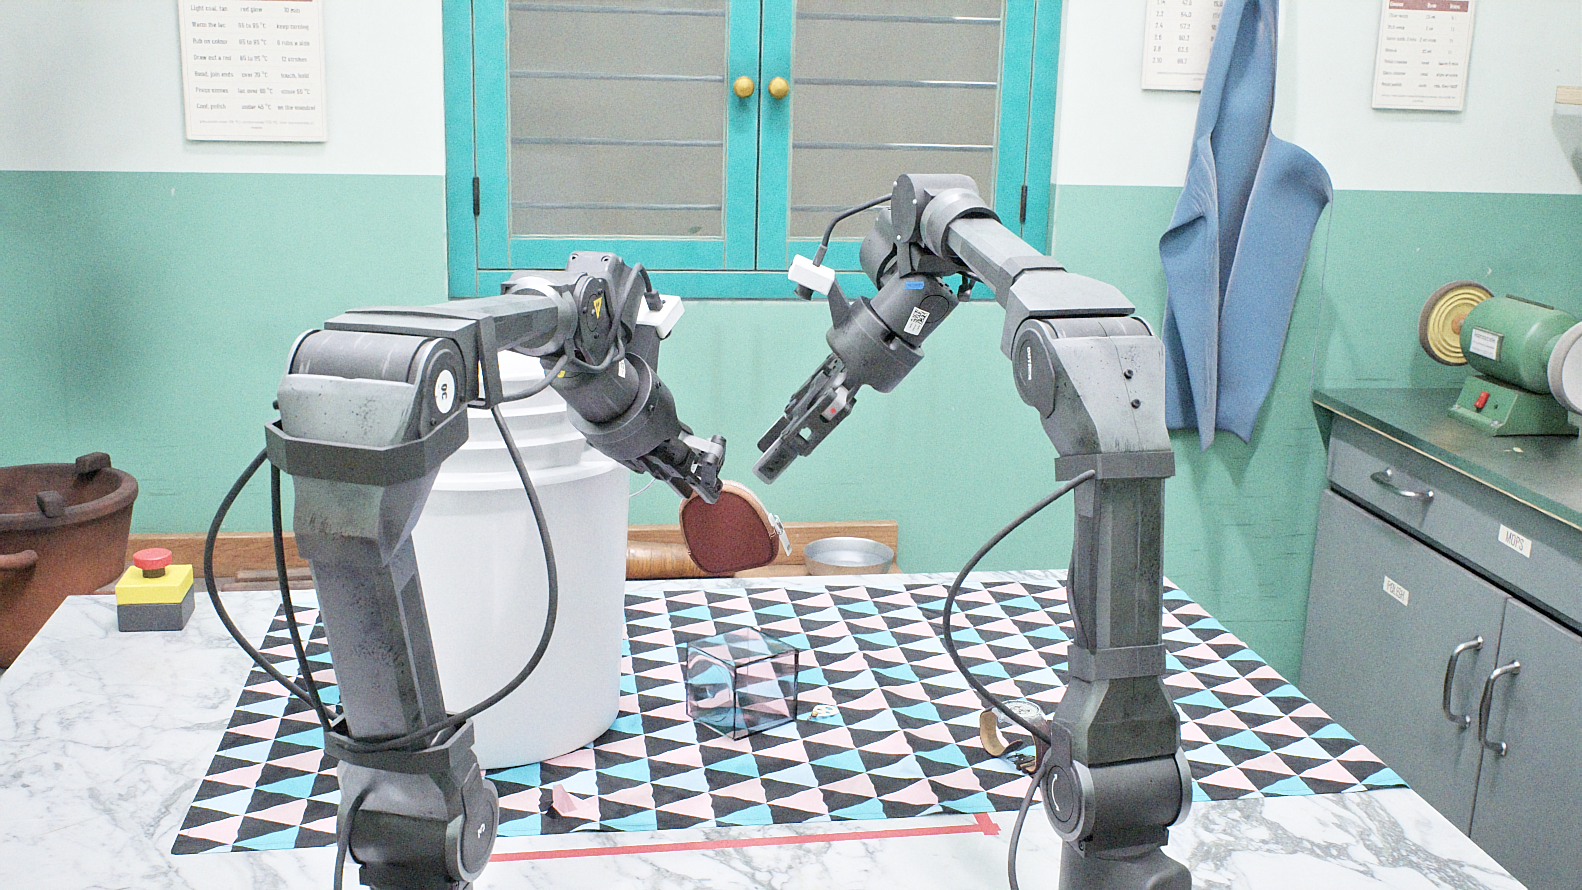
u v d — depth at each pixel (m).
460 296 2.528
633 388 1.197
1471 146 2.695
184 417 2.480
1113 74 2.567
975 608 1.845
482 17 2.424
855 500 2.688
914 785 1.394
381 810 0.936
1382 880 1.257
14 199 2.359
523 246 2.523
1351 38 2.613
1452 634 2.374
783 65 2.513
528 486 0.898
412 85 2.406
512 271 2.531
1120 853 1.019
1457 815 2.363
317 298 2.465
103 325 2.426
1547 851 2.146
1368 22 2.610
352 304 2.476
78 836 1.266
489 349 0.902
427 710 0.905
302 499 0.835
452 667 1.367
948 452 2.691
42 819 1.291
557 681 1.405
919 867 1.260
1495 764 2.266
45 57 2.315
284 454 0.832
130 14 2.318
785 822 1.325
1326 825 1.346
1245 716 1.563
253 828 1.287
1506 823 2.240
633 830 1.304
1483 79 2.667
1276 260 2.594
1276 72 2.608
